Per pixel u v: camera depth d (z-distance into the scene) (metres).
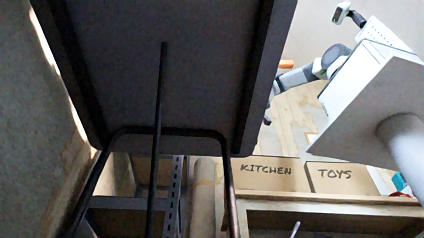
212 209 1.453
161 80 0.603
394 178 1.695
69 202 0.859
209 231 1.328
